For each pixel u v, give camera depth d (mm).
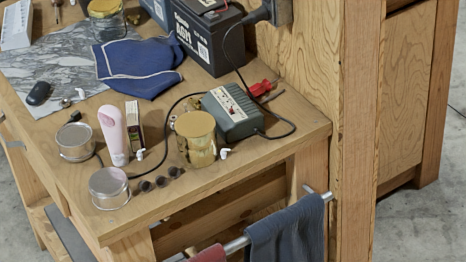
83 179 1667
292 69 1811
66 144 1680
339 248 2002
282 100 1809
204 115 1659
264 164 1701
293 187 1830
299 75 1794
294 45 1757
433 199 2776
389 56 2332
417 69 2439
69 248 2390
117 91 1874
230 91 1762
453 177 2846
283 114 1774
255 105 1728
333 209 1921
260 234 1719
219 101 1739
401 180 2764
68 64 1961
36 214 2546
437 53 2444
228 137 1695
